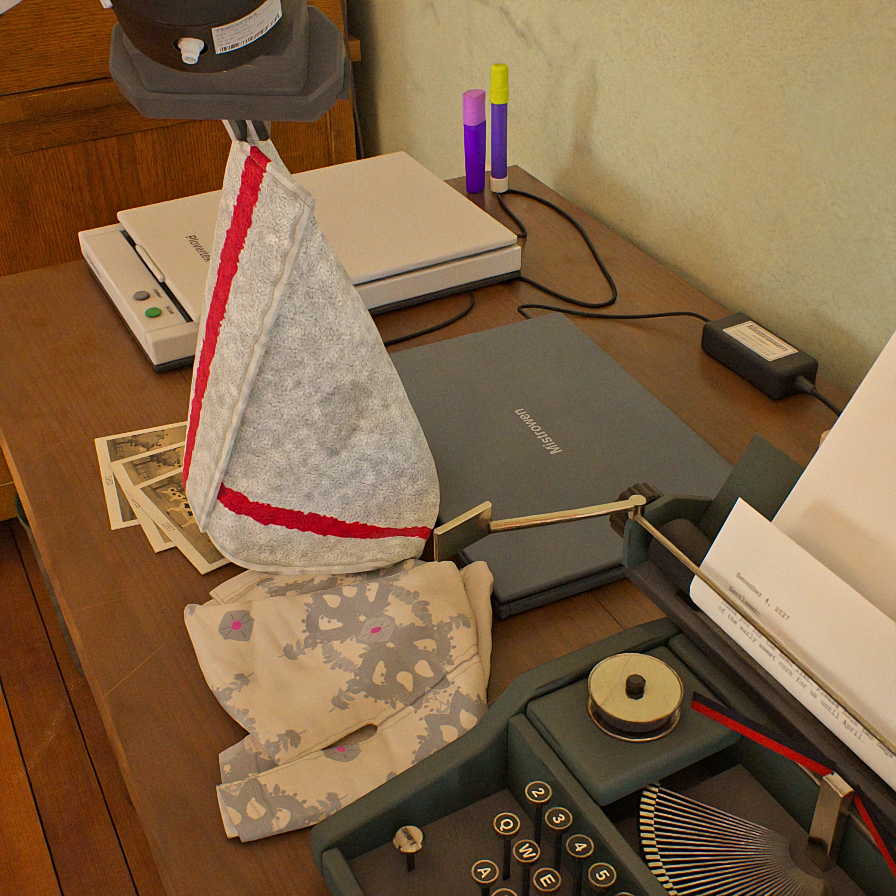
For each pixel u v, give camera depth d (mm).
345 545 878
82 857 1579
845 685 603
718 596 671
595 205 1444
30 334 1177
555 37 1422
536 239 1324
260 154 707
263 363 807
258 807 704
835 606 613
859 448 663
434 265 1195
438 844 677
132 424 1048
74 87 1690
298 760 728
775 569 644
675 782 708
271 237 726
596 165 1418
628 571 740
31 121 1704
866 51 1003
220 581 882
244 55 576
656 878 590
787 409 1048
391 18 1812
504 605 836
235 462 846
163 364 1105
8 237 1776
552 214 1374
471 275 1214
